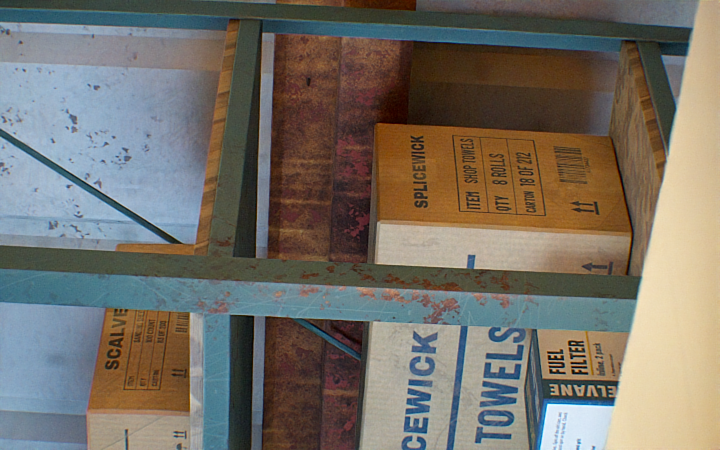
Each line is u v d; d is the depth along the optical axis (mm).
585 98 2236
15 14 1923
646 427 78
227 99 1759
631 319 1514
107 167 2298
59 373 2476
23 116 2256
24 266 1493
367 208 2084
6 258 1501
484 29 1897
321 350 2444
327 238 2344
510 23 1912
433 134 1943
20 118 2257
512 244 1808
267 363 2445
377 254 1814
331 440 2276
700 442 67
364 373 1944
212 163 1659
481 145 1928
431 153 1907
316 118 2248
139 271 1497
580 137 1962
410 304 1506
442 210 1815
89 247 2387
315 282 1498
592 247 1810
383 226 1795
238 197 1606
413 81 2224
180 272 1499
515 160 1904
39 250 1513
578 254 1815
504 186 1858
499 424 1926
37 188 2310
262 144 2274
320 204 2317
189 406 1639
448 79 2226
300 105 2238
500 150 1921
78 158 2285
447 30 1933
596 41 1940
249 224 1848
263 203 2322
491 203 1830
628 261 1821
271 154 2261
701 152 69
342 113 2016
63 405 2548
